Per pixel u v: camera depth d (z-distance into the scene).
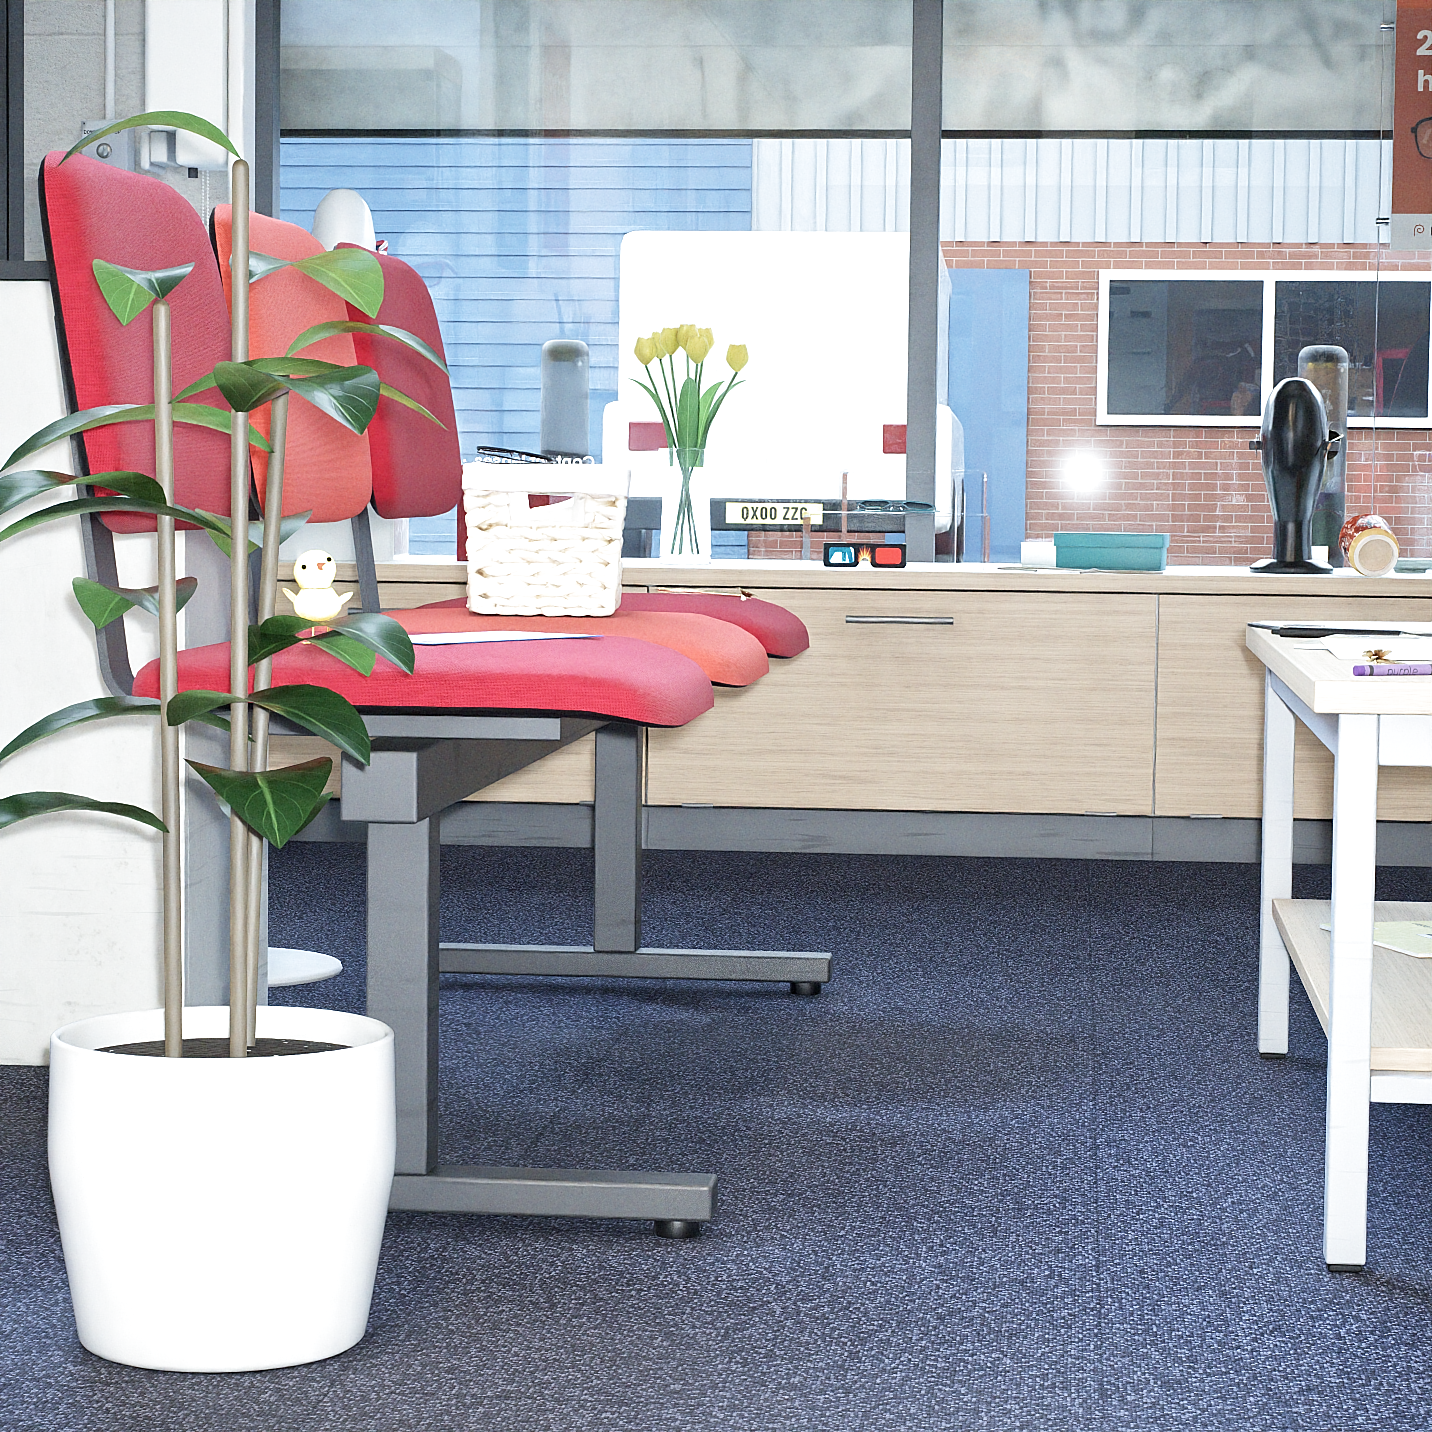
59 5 6.075
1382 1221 2.820
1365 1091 2.622
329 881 5.076
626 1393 2.264
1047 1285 2.582
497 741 2.999
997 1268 2.636
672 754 5.527
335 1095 2.300
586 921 4.655
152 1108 2.266
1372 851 2.610
